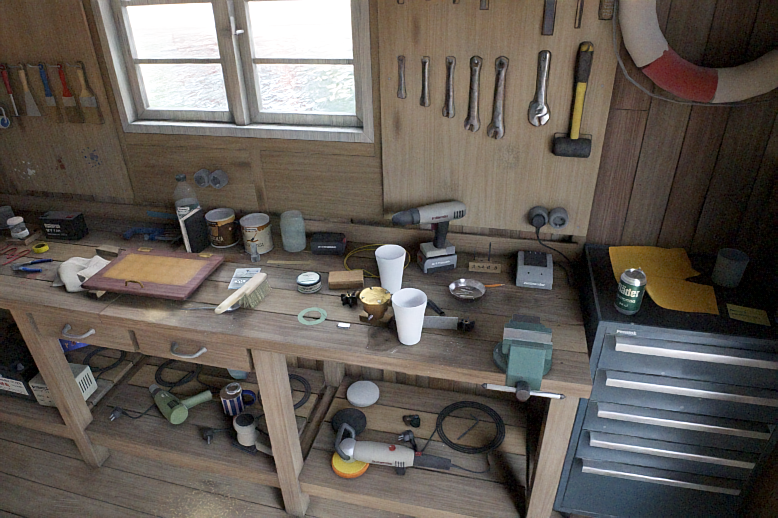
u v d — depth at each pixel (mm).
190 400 2008
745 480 1474
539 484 1473
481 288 1553
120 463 2074
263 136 1778
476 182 1663
